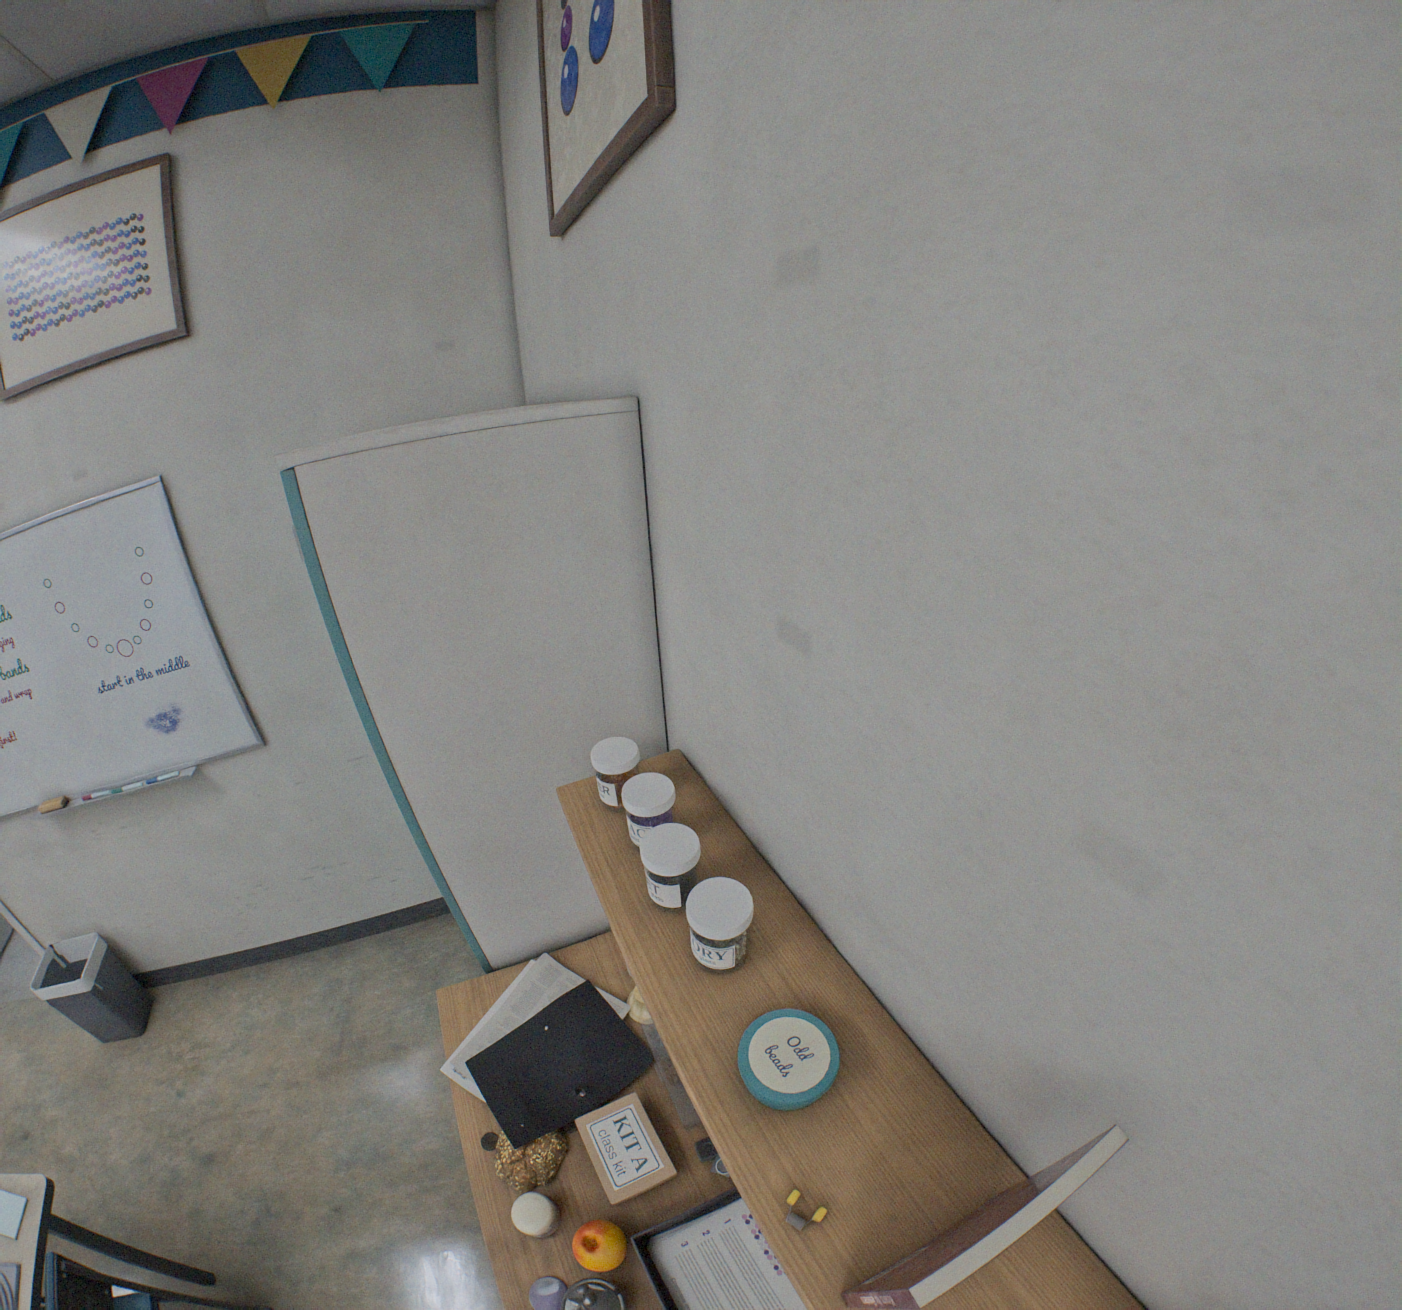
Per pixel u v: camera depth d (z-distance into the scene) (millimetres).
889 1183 316
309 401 1165
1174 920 196
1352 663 116
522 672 747
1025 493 237
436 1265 908
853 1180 323
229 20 571
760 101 295
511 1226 546
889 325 281
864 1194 311
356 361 1177
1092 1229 231
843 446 351
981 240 208
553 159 685
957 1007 364
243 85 709
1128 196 139
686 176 413
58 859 1198
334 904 1795
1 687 953
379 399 1246
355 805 1684
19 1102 884
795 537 434
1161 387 161
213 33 585
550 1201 557
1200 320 136
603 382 771
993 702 289
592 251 677
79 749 1144
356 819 1705
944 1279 150
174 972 1561
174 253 825
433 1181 1124
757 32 264
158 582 1131
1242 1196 136
